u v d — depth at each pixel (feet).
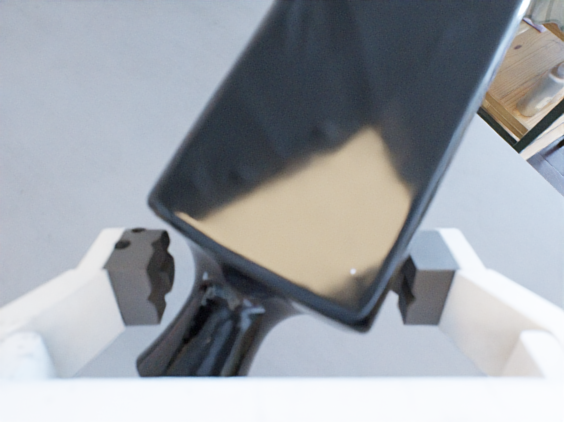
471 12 0.262
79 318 0.251
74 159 1.207
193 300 0.350
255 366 0.980
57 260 1.063
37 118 1.264
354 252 0.229
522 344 0.209
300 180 0.233
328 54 0.251
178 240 1.114
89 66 1.378
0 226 1.094
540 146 4.505
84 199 1.149
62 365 0.249
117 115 1.293
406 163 0.242
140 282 0.268
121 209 1.144
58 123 1.262
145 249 0.280
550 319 0.222
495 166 1.313
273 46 0.249
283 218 0.229
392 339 1.034
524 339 0.209
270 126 0.238
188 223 0.224
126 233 0.296
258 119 0.238
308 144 0.238
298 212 0.230
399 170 0.241
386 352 1.018
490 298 0.244
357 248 0.230
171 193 0.226
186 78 1.386
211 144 0.233
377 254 0.230
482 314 0.253
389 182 0.239
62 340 0.244
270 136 0.237
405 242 0.235
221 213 0.226
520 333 0.232
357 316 0.224
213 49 1.459
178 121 1.300
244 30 1.517
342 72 0.249
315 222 0.230
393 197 0.237
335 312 0.224
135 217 1.136
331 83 0.247
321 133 0.240
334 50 0.251
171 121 1.298
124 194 1.166
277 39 0.250
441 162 0.246
